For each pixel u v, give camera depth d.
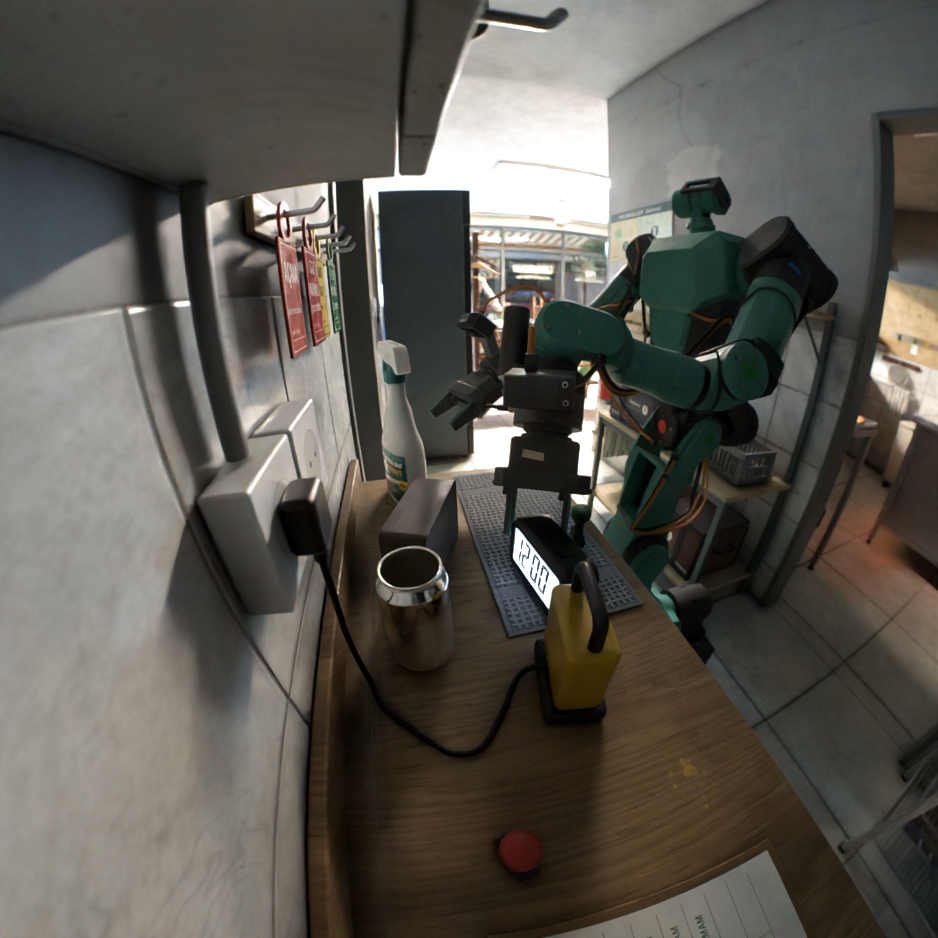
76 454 0.078
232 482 0.167
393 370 0.540
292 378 0.345
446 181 3.864
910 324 1.992
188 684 0.119
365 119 0.096
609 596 0.429
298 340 0.279
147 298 0.114
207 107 0.062
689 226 0.580
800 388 1.144
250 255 0.227
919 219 1.499
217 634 0.154
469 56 1.330
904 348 2.126
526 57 1.327
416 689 0.328
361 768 0.252
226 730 0.135
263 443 0.213
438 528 0.431
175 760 0.092
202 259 0.132
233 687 0.155
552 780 0.244
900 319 2.087
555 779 0.245
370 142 0.118
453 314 2.395
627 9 0.803
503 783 0.244
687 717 0.279
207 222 0.127
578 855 0.186
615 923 0.133
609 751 0.262
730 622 1.376
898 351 2.202
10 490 0.051
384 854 0.189
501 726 0.292
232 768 0.128
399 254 2.129
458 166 3.328
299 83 0.065
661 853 0.176
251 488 0.163
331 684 0.280
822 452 1.083
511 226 5.964
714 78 0.947
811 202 0.840
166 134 0.067
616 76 1.413
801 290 0.393
